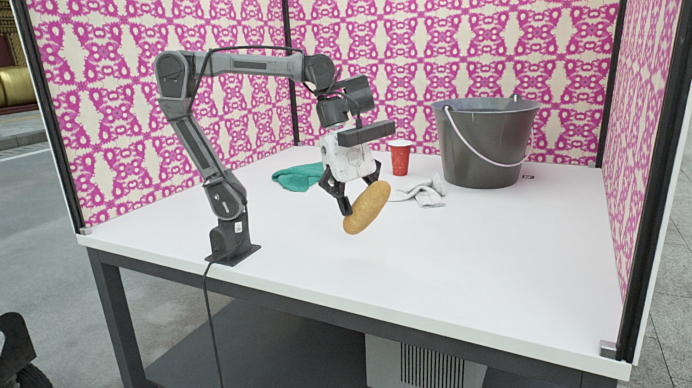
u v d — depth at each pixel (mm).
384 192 865
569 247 931
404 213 1153
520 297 763
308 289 820
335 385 1246
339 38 1733
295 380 1271
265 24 1698
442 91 1620
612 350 604
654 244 539
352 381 1258
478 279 825
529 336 663
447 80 1600
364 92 859
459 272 852
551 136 1505
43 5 993
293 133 1950
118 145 1197
